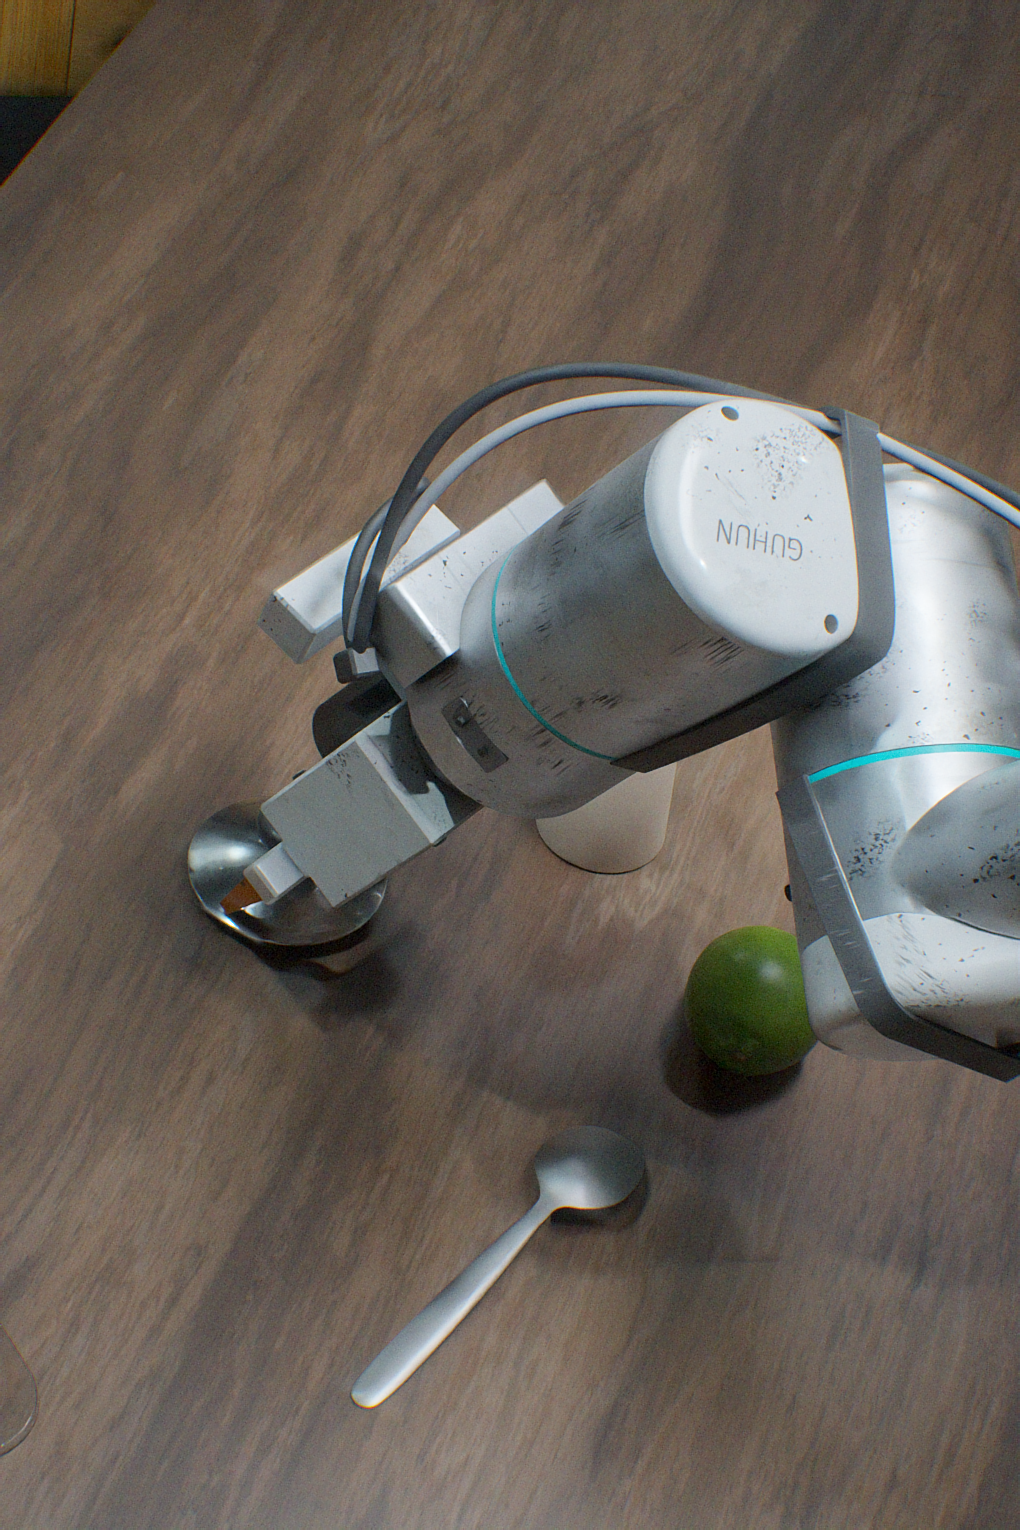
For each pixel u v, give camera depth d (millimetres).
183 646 1563
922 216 1923
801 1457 1301
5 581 1573
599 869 1503
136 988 1411
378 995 1432
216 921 1446
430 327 1767
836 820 1169
